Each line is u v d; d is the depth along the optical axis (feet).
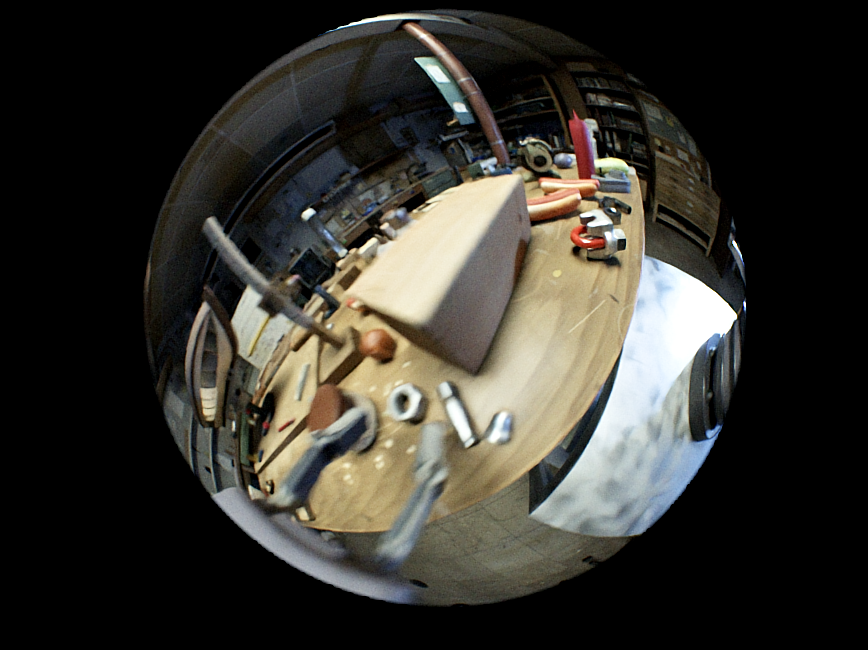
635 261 0.314
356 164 4.619
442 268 0.237
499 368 0.383
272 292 0.349
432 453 0.187
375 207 5.100
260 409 0.643
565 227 0.573
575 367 0.291
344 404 0.347
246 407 0.477
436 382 0.435
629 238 0.364
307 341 0.958
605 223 0.297
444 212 0.412
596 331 0.305
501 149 1.938
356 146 4.109
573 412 0.236
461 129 4.885
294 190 3.705
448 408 0.330
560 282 0.440
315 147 2.864
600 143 2.216
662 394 0.227
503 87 2.391
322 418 0.310
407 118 4.217
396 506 0.214
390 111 3.234
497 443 0.272
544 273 0.490
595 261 0.410
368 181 5.289
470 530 0.934
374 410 0.428
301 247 5.088
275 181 2.610
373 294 0.287
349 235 4.622
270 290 0.342
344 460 0.354
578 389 0.259
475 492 0.207
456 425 0.296
